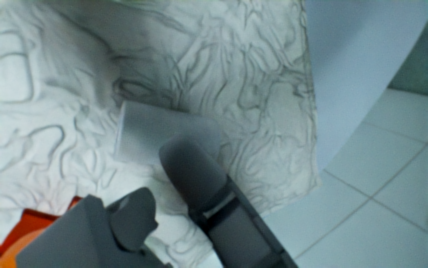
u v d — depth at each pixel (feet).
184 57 0.609
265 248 0.279
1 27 0.430
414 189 1.160
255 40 0.668
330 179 1.487
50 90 0.513
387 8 0.841
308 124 0.856
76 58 0.514
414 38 0.974
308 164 0.928
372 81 0.933
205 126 0.567
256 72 0.703
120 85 0.571
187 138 0.348
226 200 0.823
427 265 0.808
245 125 0.751
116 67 0.554
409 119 1.634
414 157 1.334
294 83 0.770
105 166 0.622
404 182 1.227
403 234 0.994
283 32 0.693
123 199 0.241
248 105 0.731
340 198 1.334
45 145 0.546
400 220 1.060
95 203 0.171
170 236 0.781
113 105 0.580
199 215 0.342
